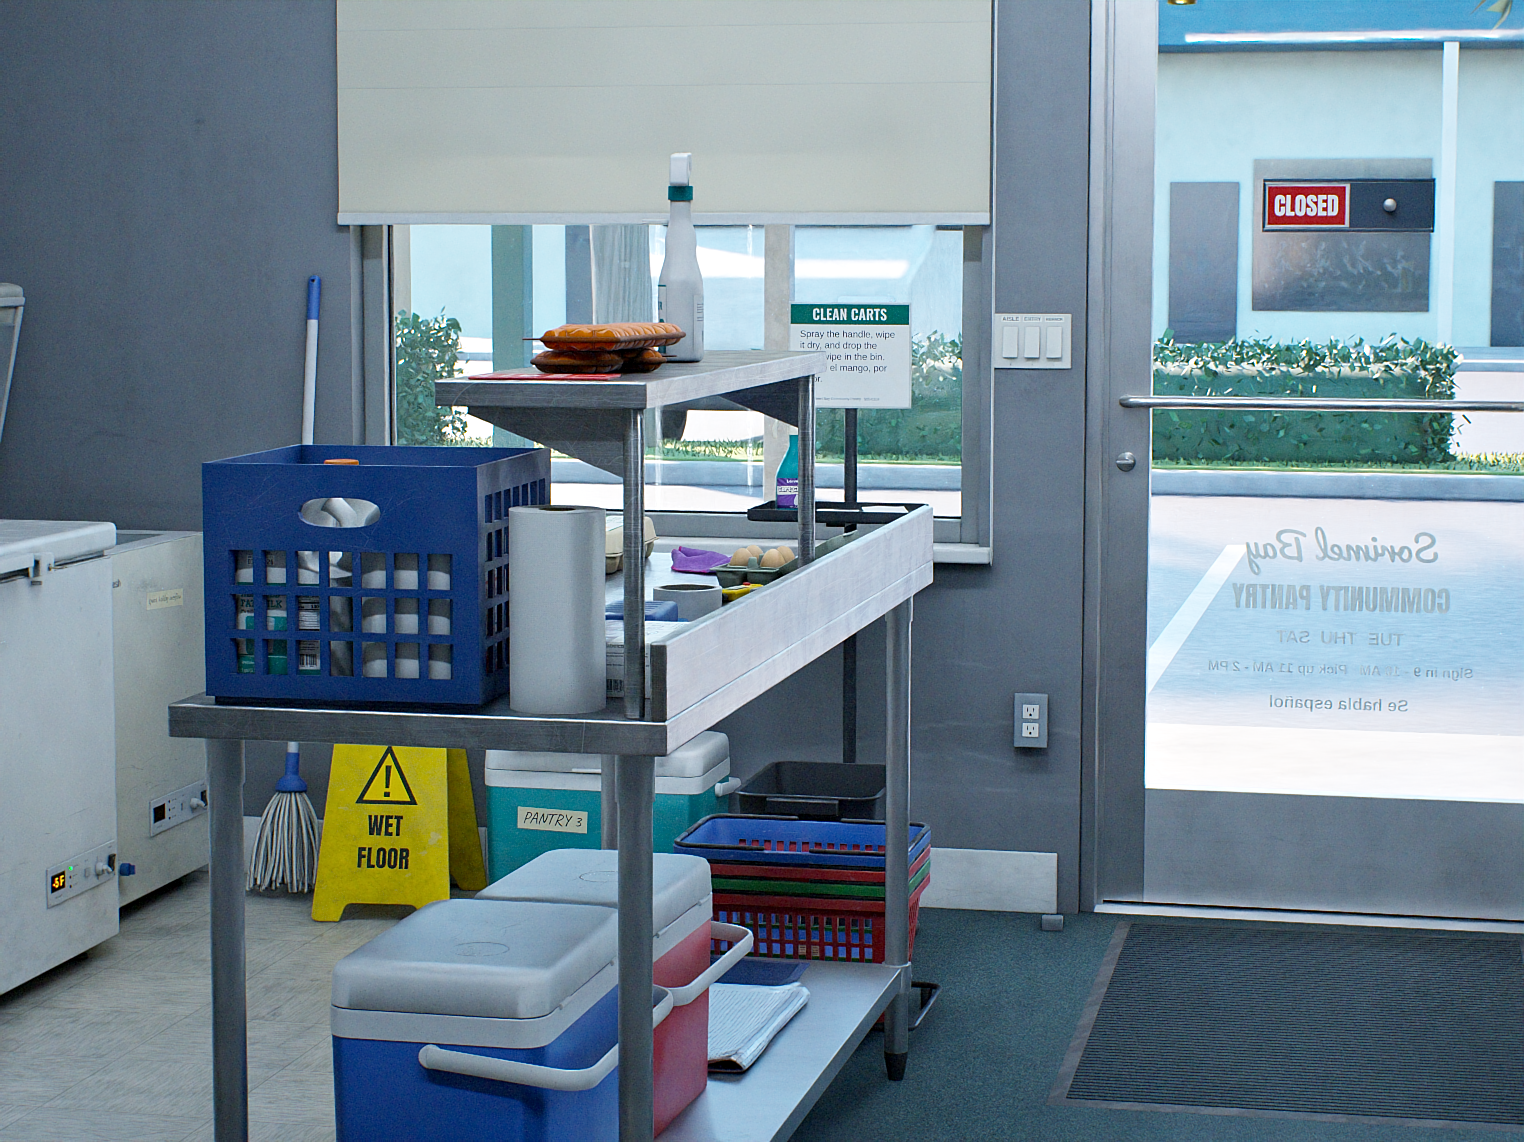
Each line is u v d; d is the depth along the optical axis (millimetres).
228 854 3580
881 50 6376
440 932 3836
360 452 3824
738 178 6470
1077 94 6313
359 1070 3662
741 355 4168
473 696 3491
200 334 6796
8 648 5607
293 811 6603
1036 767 6476
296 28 6673
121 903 6352
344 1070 3668
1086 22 6294
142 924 6378
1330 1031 5507
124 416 6856
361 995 3651
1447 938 6242
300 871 6602
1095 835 6507
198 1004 5713
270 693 3536
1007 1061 5324
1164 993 5783
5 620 5592
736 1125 4245
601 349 3533
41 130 6830
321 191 6699
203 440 6820
